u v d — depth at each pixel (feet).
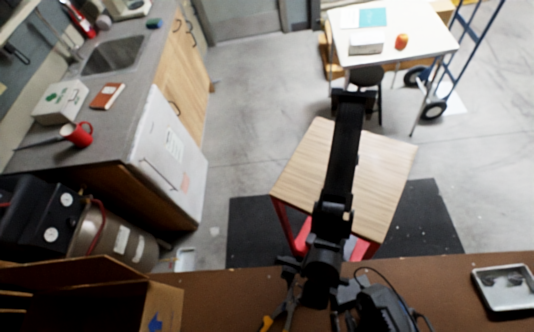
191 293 2.510
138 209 5.047
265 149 7.023
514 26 7.859
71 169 3.774
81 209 3.696
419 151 6.204
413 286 2.224
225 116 7.949
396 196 2.696
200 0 8.730
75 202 3.613
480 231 5.063
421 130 6.501
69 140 3.650
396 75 6.976
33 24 4.597
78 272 1.834
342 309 2.226
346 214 2.689
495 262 2.214
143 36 5.357
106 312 2.540
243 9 9.115
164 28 5.328
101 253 3.883
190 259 5.768
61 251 3.338
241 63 9.225
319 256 1.434
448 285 2.184
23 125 4.209
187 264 5.720
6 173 3.824
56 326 2.271
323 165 3.041
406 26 4.884
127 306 2.535
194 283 2.555
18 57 4.093
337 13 5.505
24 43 4.405
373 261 2.383
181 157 5.441
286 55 9.027
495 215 5.170
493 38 7.750
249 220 6.016
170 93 5.519
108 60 5.718
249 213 6.108
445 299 2.137
